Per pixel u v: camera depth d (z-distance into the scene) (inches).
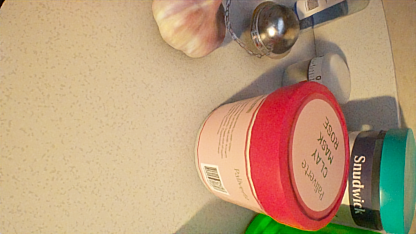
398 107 8.91
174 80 6.46
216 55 7.55
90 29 5.07
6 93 3.91
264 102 4.95
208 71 7.28
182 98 6.58
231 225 7.43
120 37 5.54
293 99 4.42
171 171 6.19
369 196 5.98
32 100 4.24
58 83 4.59
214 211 7.03
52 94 4.50
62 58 4.66
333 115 5.59
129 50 5.67
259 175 4.36
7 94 3.93
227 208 7.37
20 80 4.10
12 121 3.97
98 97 5.13
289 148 4.22
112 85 5.35
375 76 9.58
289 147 4.22
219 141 5.66
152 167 5.86
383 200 5.65
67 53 4.73
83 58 4.95
